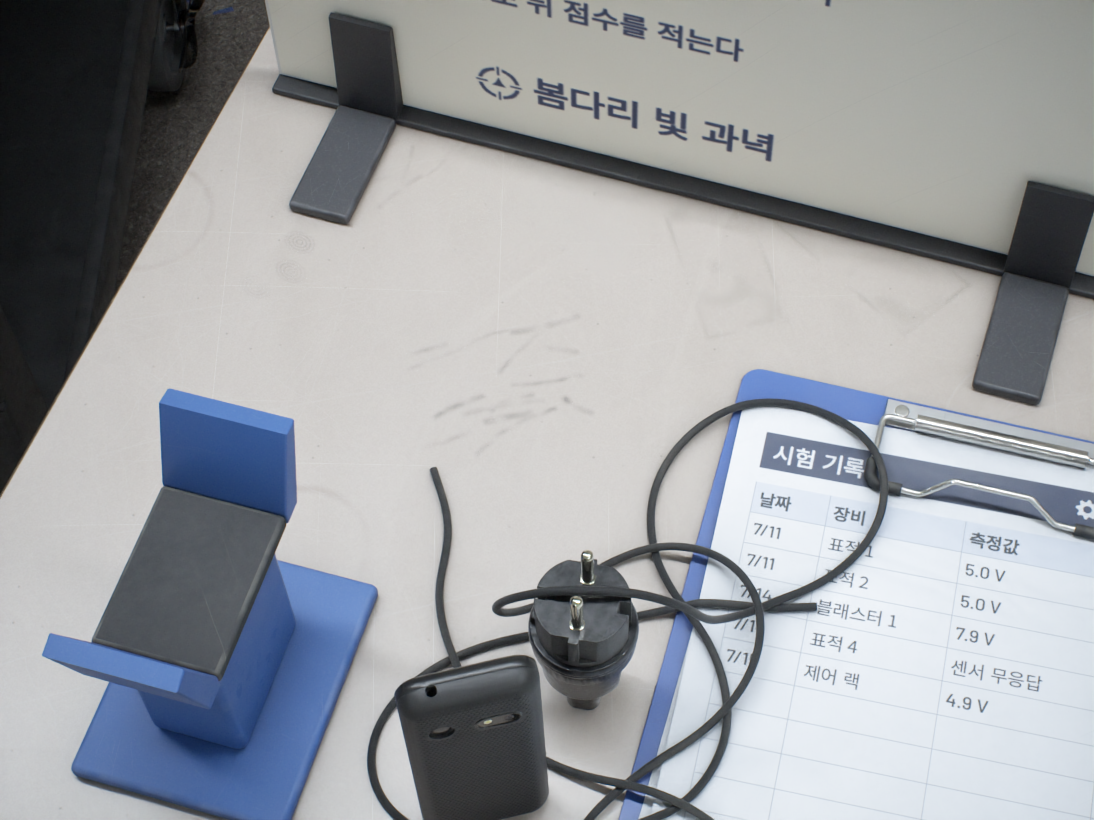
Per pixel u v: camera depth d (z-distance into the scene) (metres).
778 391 0.888
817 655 0.819
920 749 0.796
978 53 0.825
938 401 0.887
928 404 0.886
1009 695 0.808
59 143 1.652
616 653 0.761
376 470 0.876
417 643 0.832
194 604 0.741
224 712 0.768
